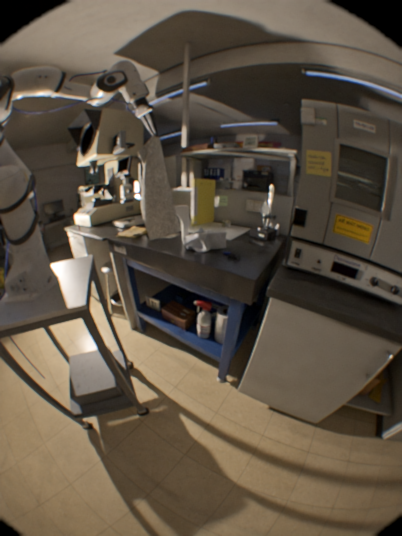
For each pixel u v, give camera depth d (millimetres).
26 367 875
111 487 393
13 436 397
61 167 2906
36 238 368
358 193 567
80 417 567
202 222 1184
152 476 492
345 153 466
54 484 282
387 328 303
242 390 834
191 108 2015
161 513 315
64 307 361
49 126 1576
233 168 3806
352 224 380
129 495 377
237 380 1011
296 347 537
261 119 2218
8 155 214
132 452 592
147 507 335
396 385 521
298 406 645
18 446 362
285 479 438
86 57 483
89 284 481
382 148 217
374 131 205
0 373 728
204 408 852
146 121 487
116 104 1557
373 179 484
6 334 283
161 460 575
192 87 1089
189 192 1317
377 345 346
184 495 415
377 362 356
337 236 425
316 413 594
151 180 620
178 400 893
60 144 2586
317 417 600
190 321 1091
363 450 408
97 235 1007
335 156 322
